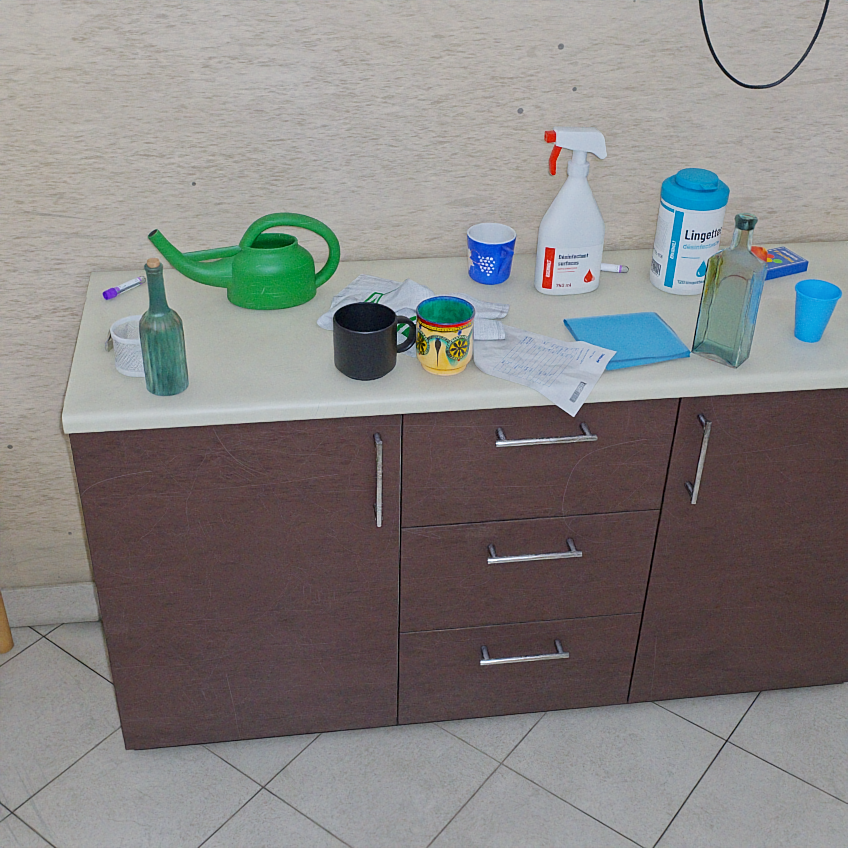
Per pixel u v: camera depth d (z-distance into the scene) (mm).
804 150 2001
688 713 2189
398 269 1970
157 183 1870
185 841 1930
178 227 1917
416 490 1757
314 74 1808
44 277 1932
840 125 1985
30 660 2261
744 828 1978
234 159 1866
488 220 1990
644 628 1996
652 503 1839
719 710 2197
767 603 2005
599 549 1878
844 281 1973
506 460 1749
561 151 1938
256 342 1754
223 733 1993
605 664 2033
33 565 2264
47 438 2107
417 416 1681
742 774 2073
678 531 1881
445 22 1792
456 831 1959
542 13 1805
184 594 1806
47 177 1838
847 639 2087
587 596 1934
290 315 1826
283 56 1785
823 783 2061
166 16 1728
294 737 2118
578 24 1823
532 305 1874
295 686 1954
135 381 1654
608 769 2075
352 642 1916
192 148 1846
